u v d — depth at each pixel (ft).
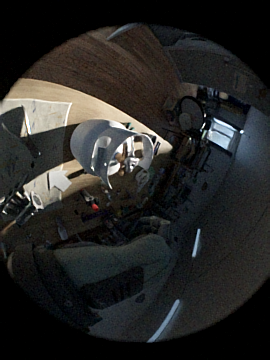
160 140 2.983
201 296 1.979
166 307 2.774
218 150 11.760
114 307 3.314
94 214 2.320
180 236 13.348
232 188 7.051
